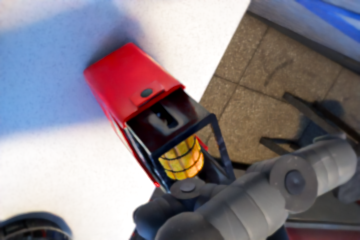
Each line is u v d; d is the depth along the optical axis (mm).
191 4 264
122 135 236
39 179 271
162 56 273
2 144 246
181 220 107
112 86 222
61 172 277
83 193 296
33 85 237
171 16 261
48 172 272
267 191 113
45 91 243
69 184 286
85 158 282
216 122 190
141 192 326
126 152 298
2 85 228
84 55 244
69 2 225
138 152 232
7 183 260
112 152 291
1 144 245
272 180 115
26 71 231
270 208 112
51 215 291
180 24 268
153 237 147
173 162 207
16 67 227
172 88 205
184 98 201
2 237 267
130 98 205
